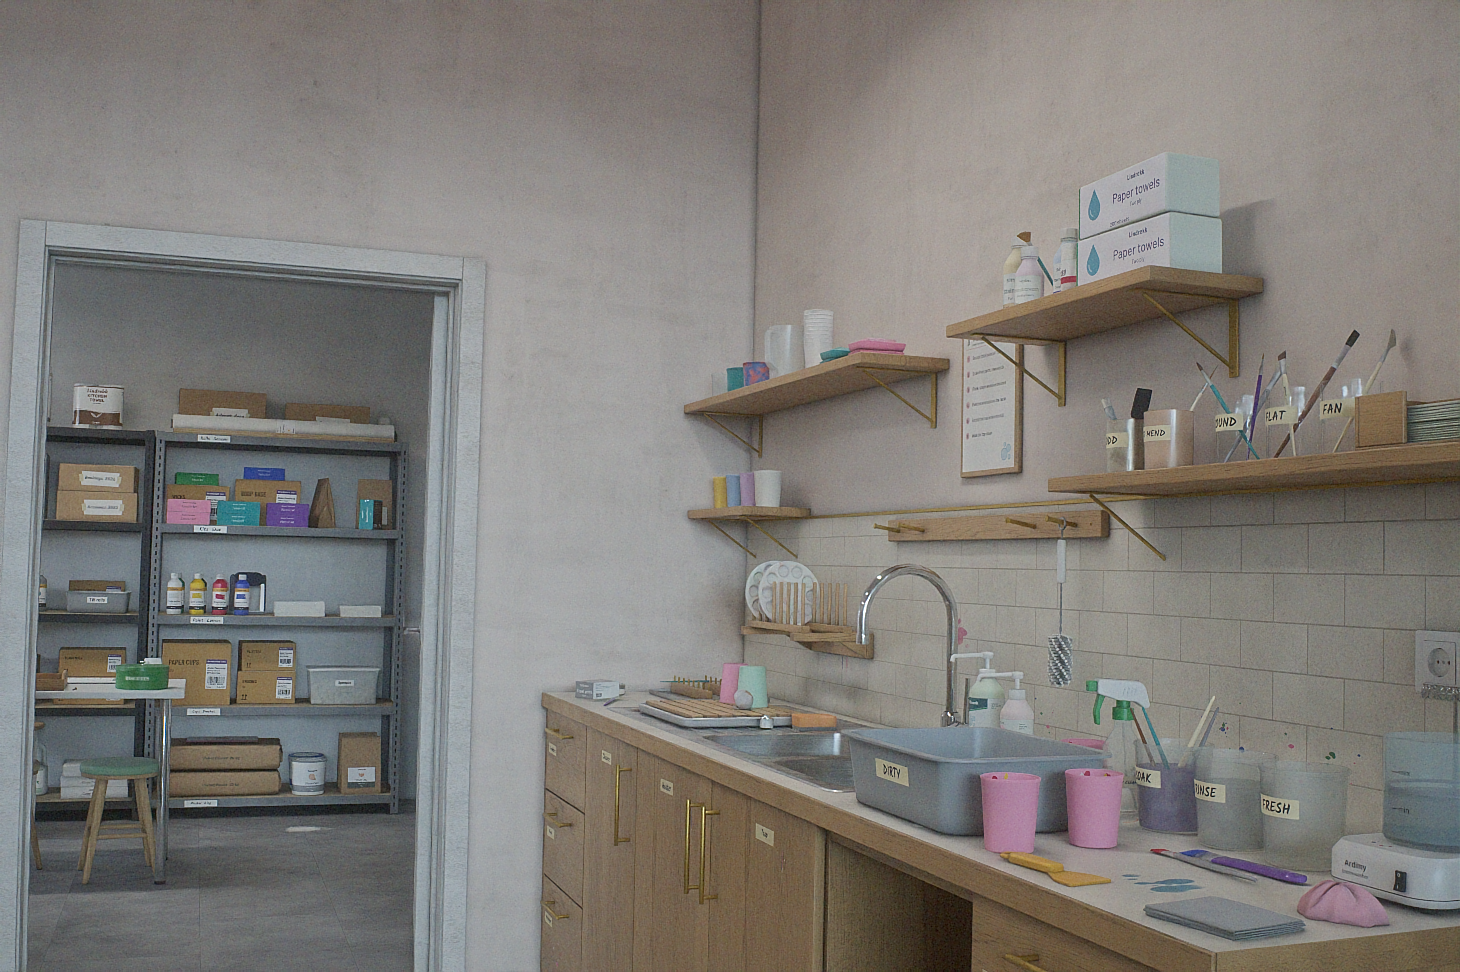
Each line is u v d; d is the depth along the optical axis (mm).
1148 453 2311
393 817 7078
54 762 7045
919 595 3300
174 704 6907
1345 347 2024
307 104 3961
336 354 7604
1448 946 1503
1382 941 1472
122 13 3802
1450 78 1927
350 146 3997
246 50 3910
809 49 4059
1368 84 2070
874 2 3667
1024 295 2658
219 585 7002
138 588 7217
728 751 2857
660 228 4299
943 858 1907
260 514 7269
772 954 2481
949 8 3288
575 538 4170
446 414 4126
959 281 3200
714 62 4381
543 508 4141
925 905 2384
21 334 3673
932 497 3279
